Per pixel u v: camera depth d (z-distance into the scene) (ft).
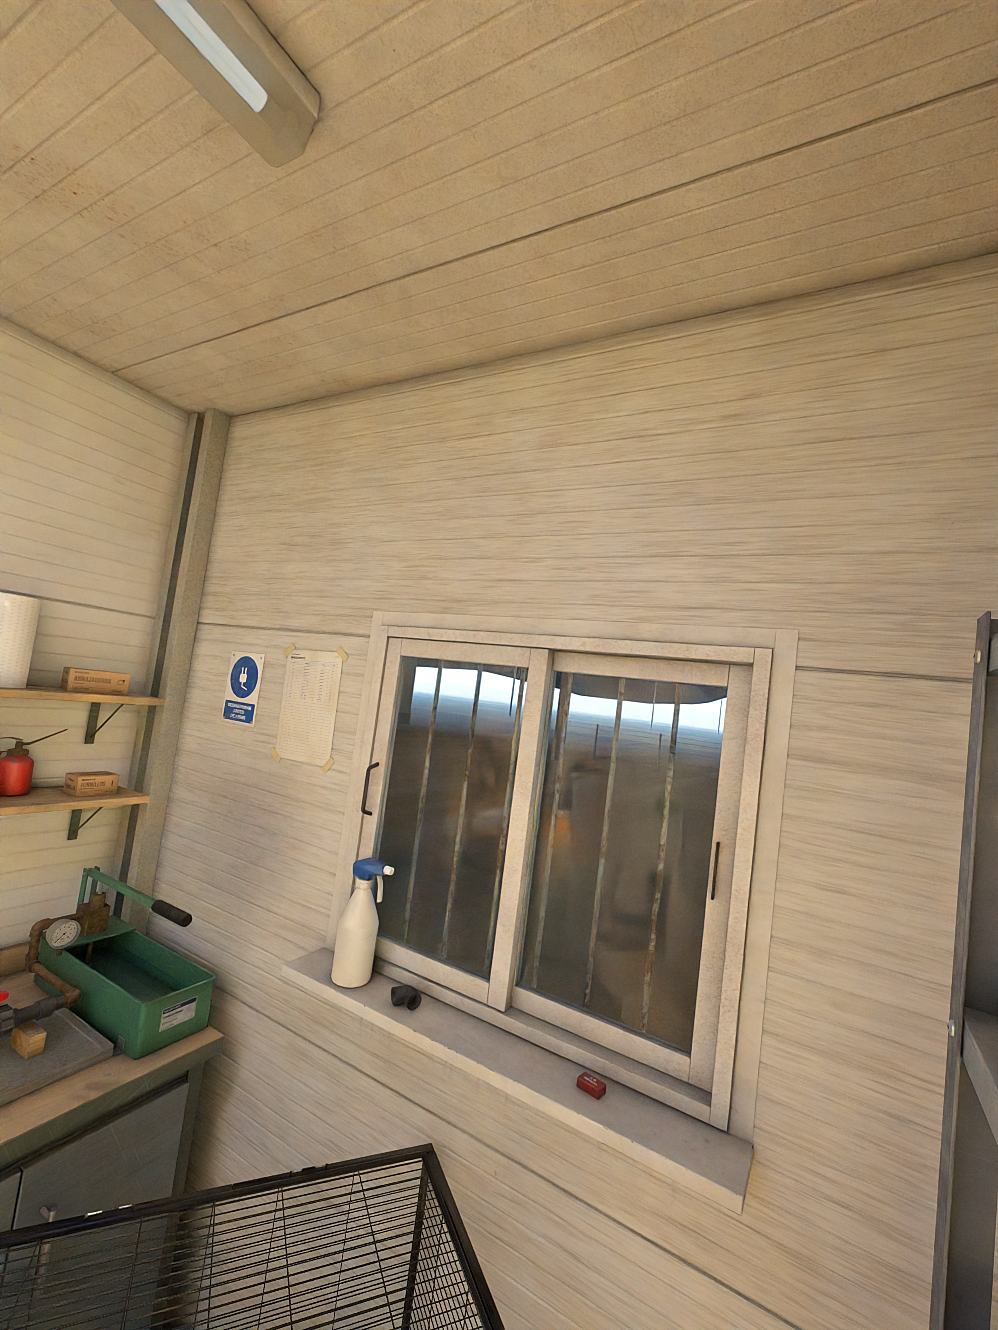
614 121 2.598
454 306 3.968
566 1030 3.729
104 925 5.261
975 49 2.179
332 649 5.042
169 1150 4.422
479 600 4.354
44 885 5.418
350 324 4.317
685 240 3.189
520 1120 3.710
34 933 4.855
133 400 5.757
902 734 2.972
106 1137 4.014
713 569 3.535
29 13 2.476
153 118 2.878
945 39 2.157
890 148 2.567
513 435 4.379
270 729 5.305
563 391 4.210
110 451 5.614
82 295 4.391
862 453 3.216
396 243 3.472
